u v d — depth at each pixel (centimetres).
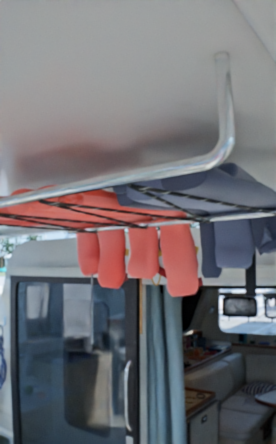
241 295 512.2
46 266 239.9
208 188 54.8
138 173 48.3
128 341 189.9
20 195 63.3
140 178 48.4
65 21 36.9
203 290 527.6
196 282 96.3
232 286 190.6
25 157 84.9
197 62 45.4
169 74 48.6
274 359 446.1
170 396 199.3
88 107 58.9
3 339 257.8
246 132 69.9
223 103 41.9
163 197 61.1
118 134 71.4
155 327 209.1
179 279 97.4
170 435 210.0
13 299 251.9
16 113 60.2
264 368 449.1
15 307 250.1
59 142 75.3
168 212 92.5
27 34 38.8
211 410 279.4
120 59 44.8
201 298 528.1
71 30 38.5
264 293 492.2
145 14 36.0
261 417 352.3
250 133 70.3
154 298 210.6
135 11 35.5
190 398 288.3
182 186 54.6
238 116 62.3
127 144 77.3
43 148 78.9
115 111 60.7
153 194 57.5
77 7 34.7
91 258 116.7
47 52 42.7
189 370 396.6
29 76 48.3
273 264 149.0
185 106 58.8
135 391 184.0
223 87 42.1
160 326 209.3
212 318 540.9
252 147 78.7
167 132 70.4
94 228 112.3
